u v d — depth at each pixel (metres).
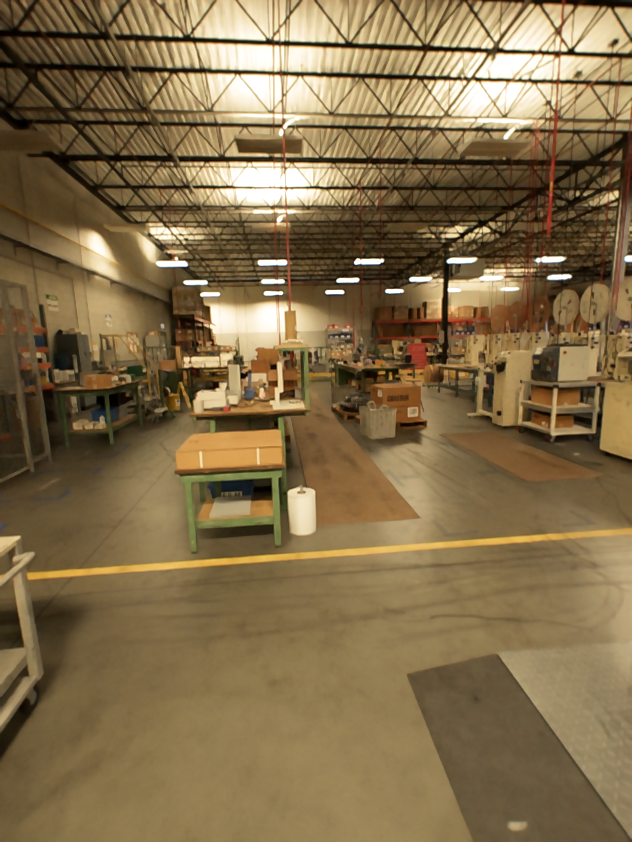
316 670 1.794
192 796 1.304
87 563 2.755
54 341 9.471
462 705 1.572
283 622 2.111
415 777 1.341
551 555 2.684
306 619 2.129
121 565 2.716
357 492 3.906
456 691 1.635
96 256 11.964
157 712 1.609
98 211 12.249
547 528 3.066
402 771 1.361
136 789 1.330
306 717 1.569
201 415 3.271
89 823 1.238
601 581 2.383
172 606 2.268
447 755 1.403
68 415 9.185
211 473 2.754
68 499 3.959
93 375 6.109
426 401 9.723
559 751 1.356
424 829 1.198
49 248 9.438
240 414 3.299
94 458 5.442
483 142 7.475
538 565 2.570
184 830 1.213
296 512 3.033
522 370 6.424
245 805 1.274
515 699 1.560
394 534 3.042
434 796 1.284
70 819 1.250
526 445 5.441
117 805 1.284
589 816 1.175
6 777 1.379
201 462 2.714
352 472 4.517
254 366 6.233
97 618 2.185
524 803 1.231
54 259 9.506
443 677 1.709
